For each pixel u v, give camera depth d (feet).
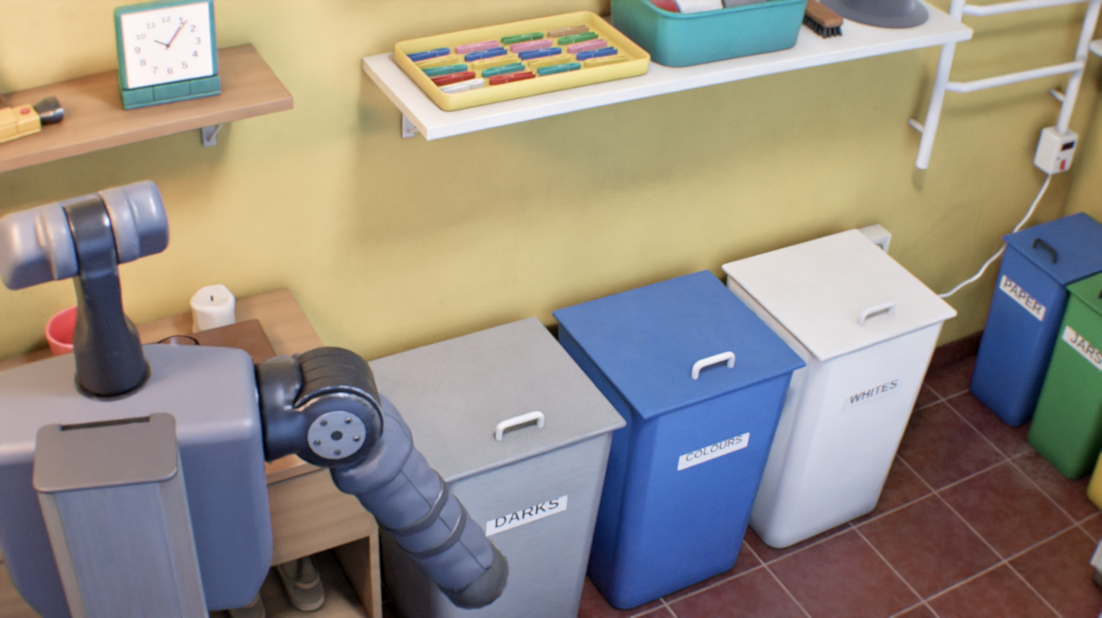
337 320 7.611
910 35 7.411
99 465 3.658
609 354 7.925
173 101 5.781
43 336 6.675
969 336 11.071
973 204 10.047
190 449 4.048
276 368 4.471
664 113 7.940
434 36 6.719
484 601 5.166
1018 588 9.009
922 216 9.797
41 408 4.047
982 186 9.976
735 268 8.759
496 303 8.151
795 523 9.119
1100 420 9.554
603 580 8.717
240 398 4.157
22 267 3.769
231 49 6.268
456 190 7.502
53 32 5.787
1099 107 10.113
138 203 3.908
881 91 8.782
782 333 8.359
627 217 8.283
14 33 5.688
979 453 10.201
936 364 11.023
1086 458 9.814
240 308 7.060
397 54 6.595
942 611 8.816
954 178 9.736
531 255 8.068
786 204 8.950
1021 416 10.408
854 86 8.622
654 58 6.808
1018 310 10.042
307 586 7.107
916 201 9.656
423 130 6.160
